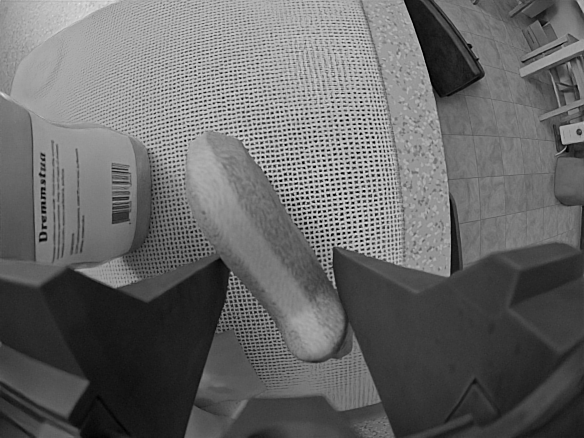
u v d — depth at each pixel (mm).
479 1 941
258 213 71
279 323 83
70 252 77
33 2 116
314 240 149
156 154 143
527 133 1038
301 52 136
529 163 1057
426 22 670
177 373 51
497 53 985
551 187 1075
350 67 139
